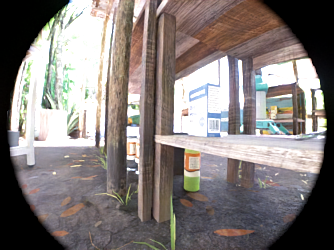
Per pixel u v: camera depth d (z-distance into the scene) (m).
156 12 0.422
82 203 0.473
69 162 1.044
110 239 0.316
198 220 0.412
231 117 0.748
